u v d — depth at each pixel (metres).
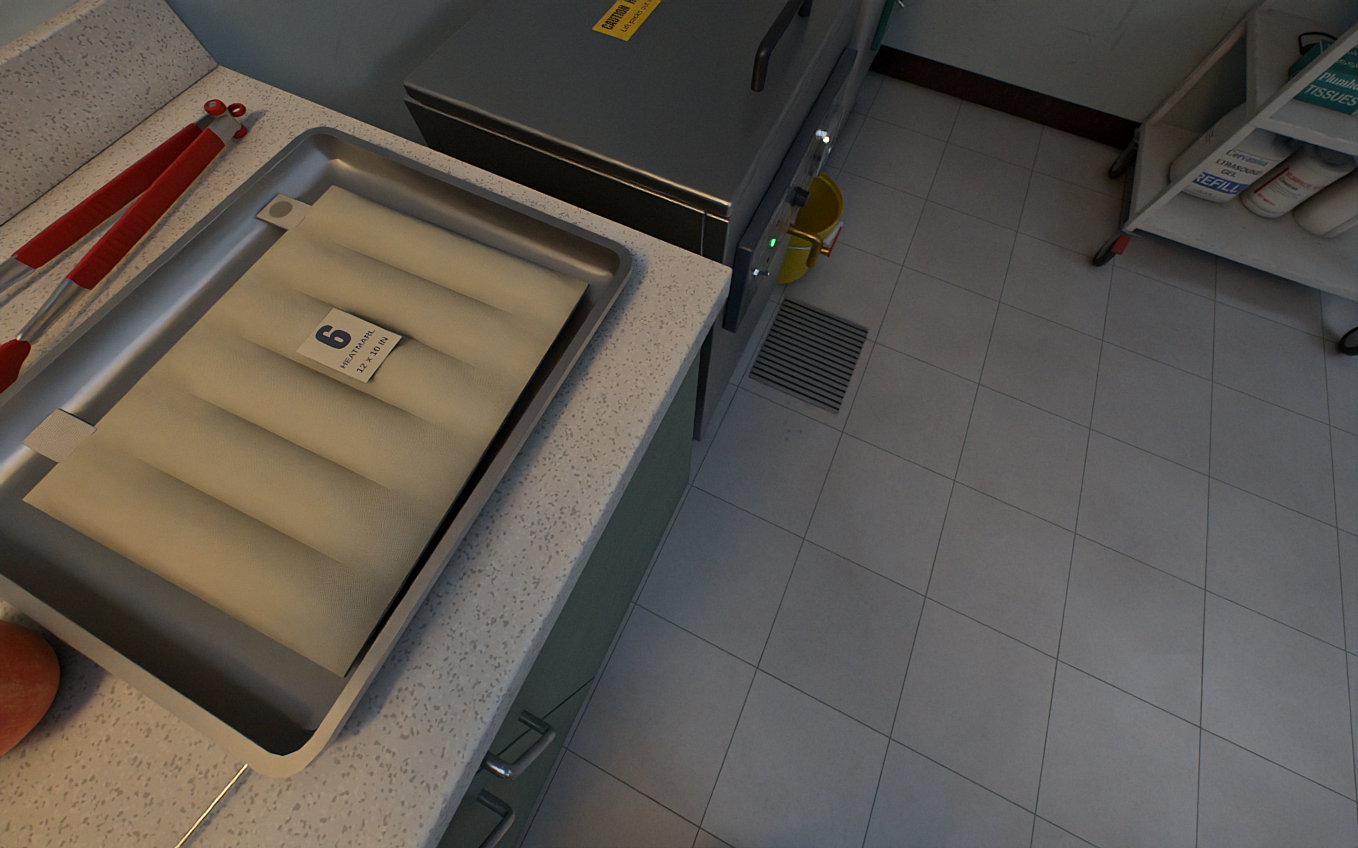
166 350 0.375
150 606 0.305
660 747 1.030
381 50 0.678
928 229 1.615
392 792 0.274
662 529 1.035
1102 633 1.139
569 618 0.499
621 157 0.526
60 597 0.289
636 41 0.606
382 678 0.296
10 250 0.414
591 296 0.404
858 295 1.503
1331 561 1.217
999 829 0.989
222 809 0.269
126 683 0.291
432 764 0.279
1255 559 1.214
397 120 0.742
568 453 0.354
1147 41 1.525
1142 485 1.283
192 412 0.333
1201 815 1.006
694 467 1.274
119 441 0.331
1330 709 1.088
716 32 0.617
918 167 1.728
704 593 1.153
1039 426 1.343
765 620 1.133
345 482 0.318
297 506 0.307
